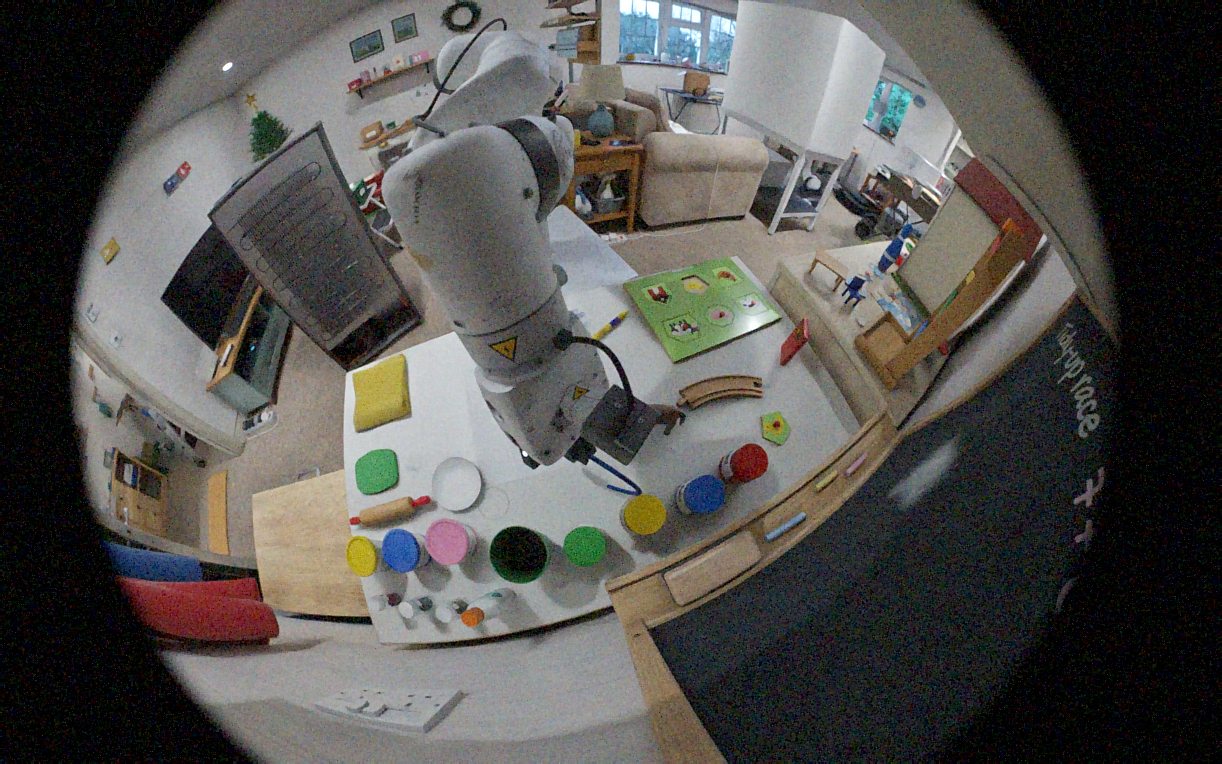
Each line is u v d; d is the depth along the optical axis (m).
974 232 0.285
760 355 0.549
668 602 0.269
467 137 0.099
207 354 0.751
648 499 0.354
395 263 1.797
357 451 0.441
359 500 0.395
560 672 0.196
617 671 0.175
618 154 1.360
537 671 0.205
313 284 0.864
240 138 0.781
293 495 0.587
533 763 0.062
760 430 0.471
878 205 2.264
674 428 0.477
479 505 0.411
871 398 0.444
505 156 0.116
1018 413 0.073
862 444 0.353
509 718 0.116
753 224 2.022
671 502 0.417
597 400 0.216
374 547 0.313
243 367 0.985
